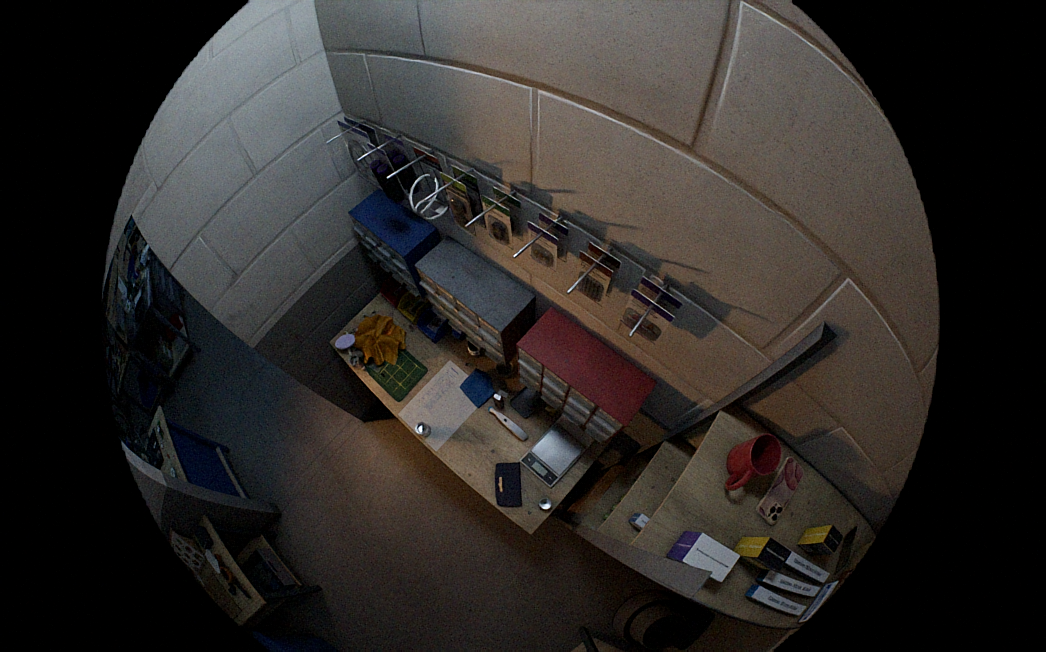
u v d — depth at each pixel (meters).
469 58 0.490
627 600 1.620
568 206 0.634
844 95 0.160
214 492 1.273
